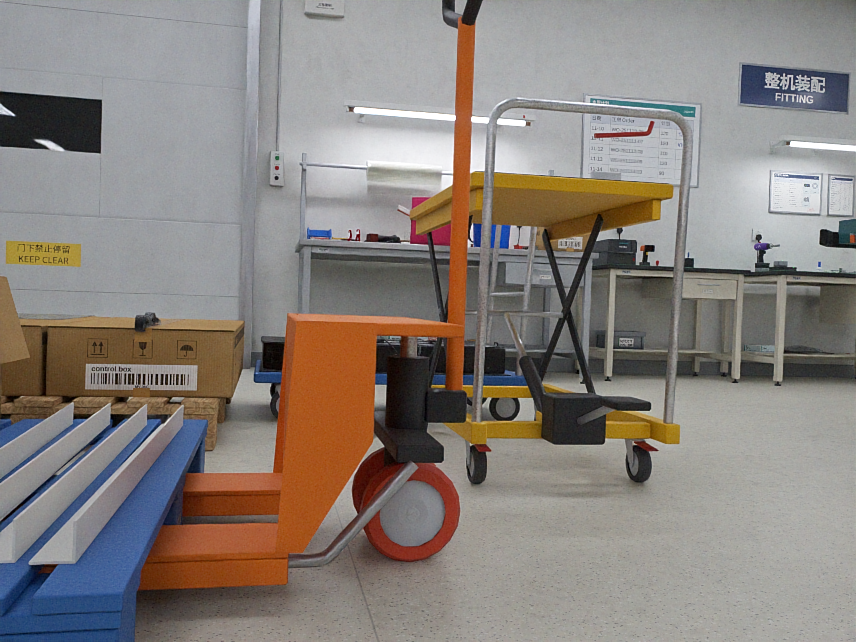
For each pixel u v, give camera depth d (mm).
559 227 2796
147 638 1074
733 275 5254
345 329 1190
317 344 1183
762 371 5964
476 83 5510
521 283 4774
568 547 1539
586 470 2273
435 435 2782
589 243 2441
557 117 5627
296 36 5270
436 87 5457
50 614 823
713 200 5871
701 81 5831
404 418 1458
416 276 5459
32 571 910
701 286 5218
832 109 6032
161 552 1167
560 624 1166
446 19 1618
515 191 2068
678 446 2733
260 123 5237
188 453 1571
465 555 1468
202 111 5051
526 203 2303
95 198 4941
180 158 5031
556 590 1305
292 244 5294
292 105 5274
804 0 5974
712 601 1283
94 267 4906
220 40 5106
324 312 5344
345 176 5351
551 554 1492
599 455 2512
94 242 4903
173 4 5047
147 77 5026
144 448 1363
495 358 3150
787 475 2309
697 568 1443
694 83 5821
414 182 5442
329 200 5334
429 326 1228
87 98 4921
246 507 1557
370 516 1282
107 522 1085
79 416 2792
